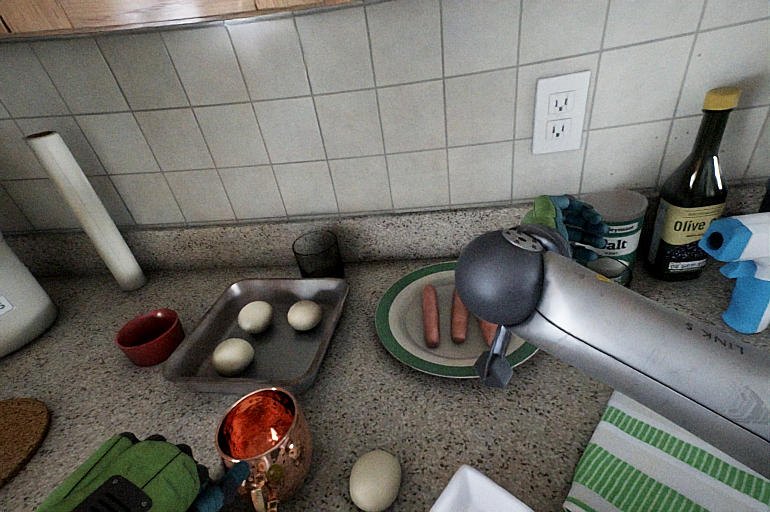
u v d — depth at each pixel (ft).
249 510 1.661
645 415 1.710
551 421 1.762
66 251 3.199
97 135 2.709
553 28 2.080
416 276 2.572
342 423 1.887
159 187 2.850
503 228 2.622
